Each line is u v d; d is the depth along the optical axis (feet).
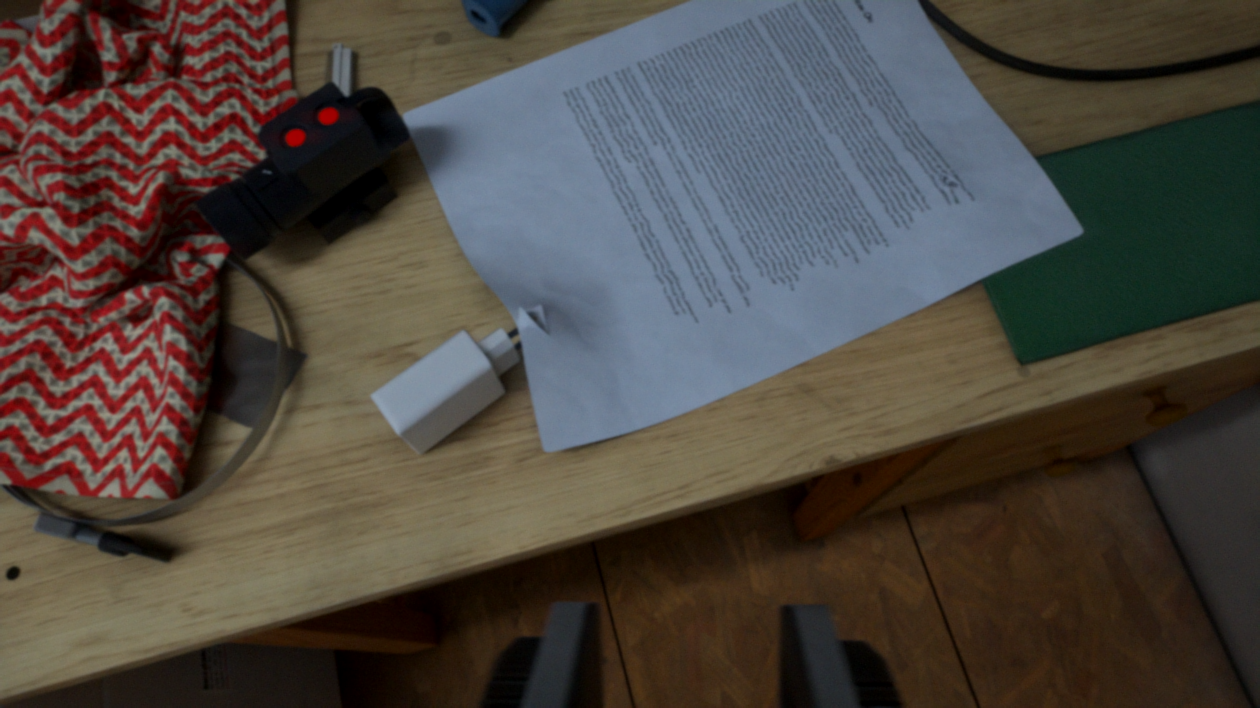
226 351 1.630
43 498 1.543
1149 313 1.613
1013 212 1.671
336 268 1.688
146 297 1.549
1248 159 1.705
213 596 1.480
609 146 1.768
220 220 1.504
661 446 1.555
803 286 1.655
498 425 1.574
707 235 1.695
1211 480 3.835
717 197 1.724
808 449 1.549
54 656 1.451
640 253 1.685
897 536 4.239
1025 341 1.588
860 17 1.863
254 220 1.524
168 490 1.473
